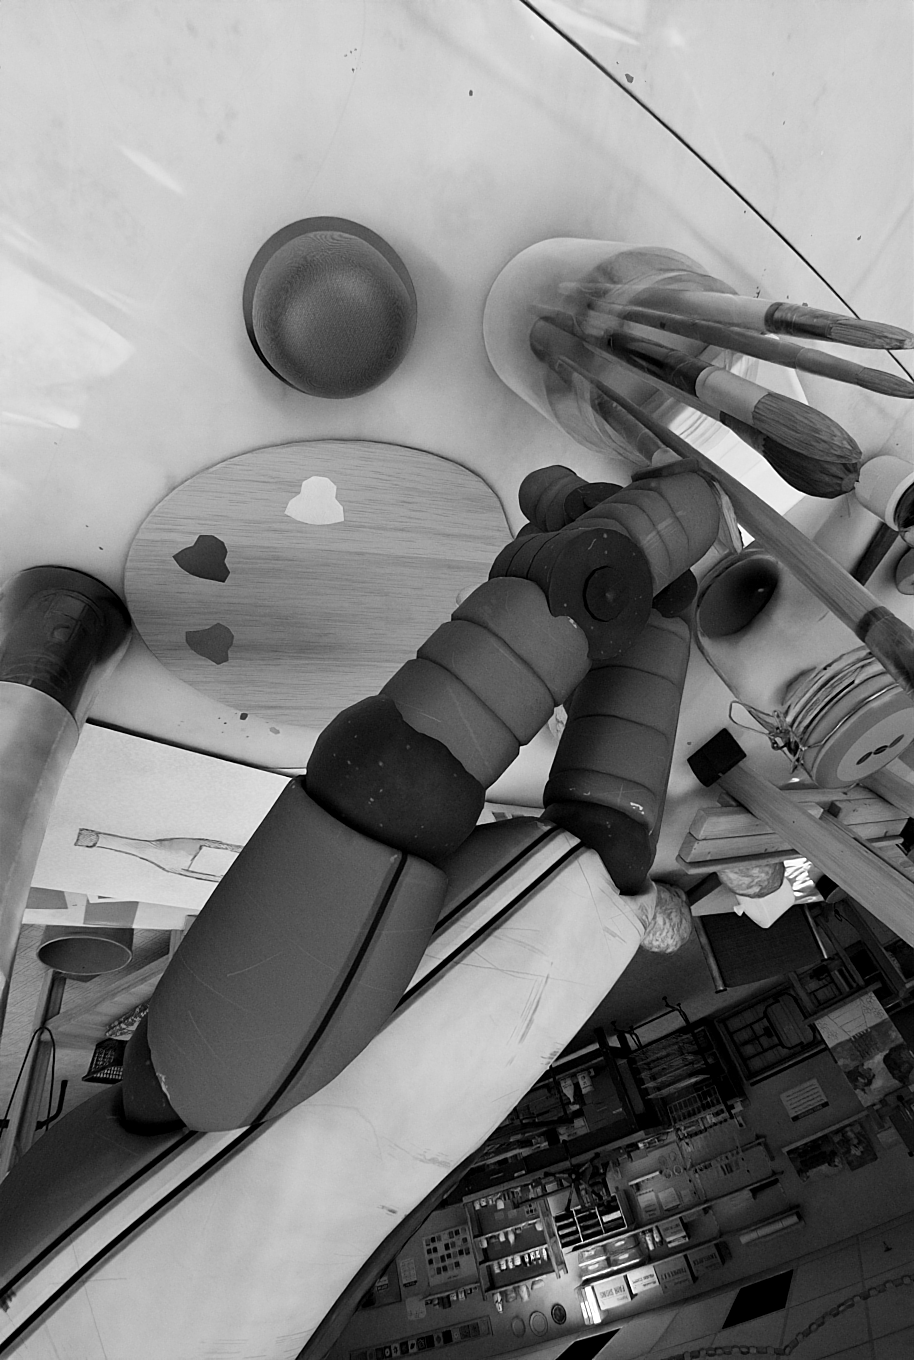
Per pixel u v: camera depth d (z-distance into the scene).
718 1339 3.435
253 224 0.221
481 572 0.374
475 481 0.330
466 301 0.268
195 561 0.311
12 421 0.241
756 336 0.181
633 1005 4.319
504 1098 0.061
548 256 0.263
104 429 0.257
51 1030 1.612
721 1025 5.974
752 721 0.595
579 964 0.064
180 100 0.187
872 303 0.318
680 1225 4.966
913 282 0.315
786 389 0.296
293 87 0.194
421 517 0.336
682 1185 5.309
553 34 0.202
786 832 0.536
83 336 0.229
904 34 0.226
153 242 0.215
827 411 0.364
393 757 0.062
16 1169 0.060
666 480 0.078
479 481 0.331
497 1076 0.060
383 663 0.401
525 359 0.295
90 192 0.197
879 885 0.443
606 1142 3.968
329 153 0.212
